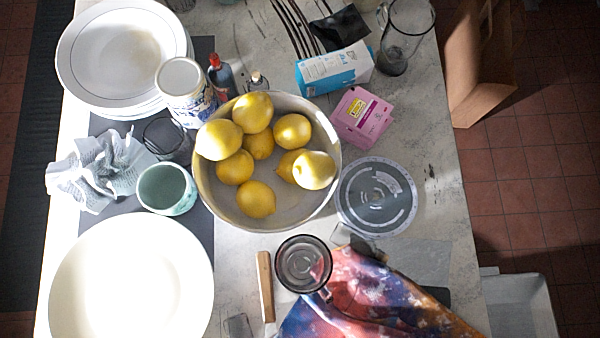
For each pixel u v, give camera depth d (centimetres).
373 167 65.5
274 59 71.6
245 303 59.4
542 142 163.3
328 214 63.4
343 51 64.9
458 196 64.5
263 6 74.9
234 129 54.5
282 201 63.8
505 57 135.9
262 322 58.6
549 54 175.5
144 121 67.7
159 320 57.8
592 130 165.1
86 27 65.7
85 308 58.2
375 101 63.9
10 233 150.2
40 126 162.9
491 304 92.0
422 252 61.7
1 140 161.6
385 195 64.1
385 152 66.6
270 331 56.8
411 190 64.4
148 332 57.3
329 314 56.2
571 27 179.7
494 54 145.4
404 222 62.9
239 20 73.9
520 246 150.9
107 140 66.5
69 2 180.8
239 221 62.4
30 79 169.2
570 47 176.7
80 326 57.3
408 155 66.5
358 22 72.1
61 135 67.0
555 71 173.1
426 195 64.5
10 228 150.7
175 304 58.5
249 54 71.8
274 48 72.3
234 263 61.1
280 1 75.3
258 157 60.8
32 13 179.5
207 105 59.1
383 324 56.6
